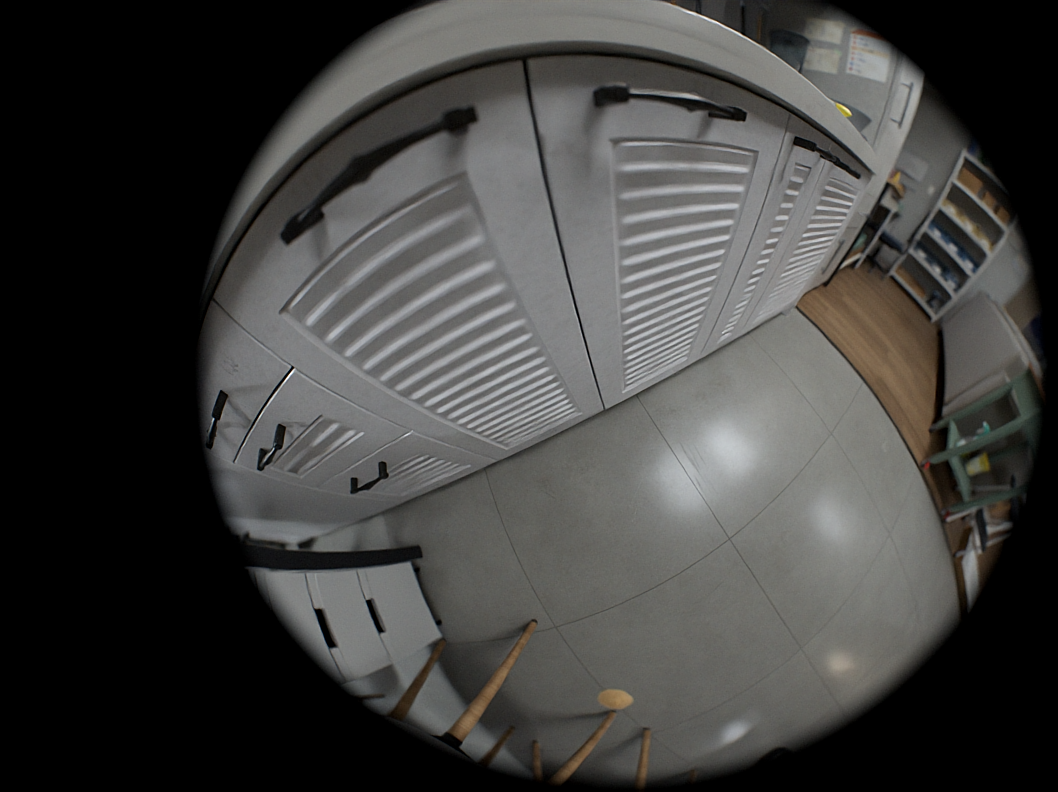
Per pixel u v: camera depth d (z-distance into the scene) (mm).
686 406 735
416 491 442
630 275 285
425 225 117
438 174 92
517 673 250
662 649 327
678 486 602
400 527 480
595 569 479
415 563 419
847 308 1012
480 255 166
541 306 248
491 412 366
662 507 572
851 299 1066
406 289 142
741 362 819
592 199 173
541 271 212
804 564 414
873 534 393
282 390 78
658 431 695
